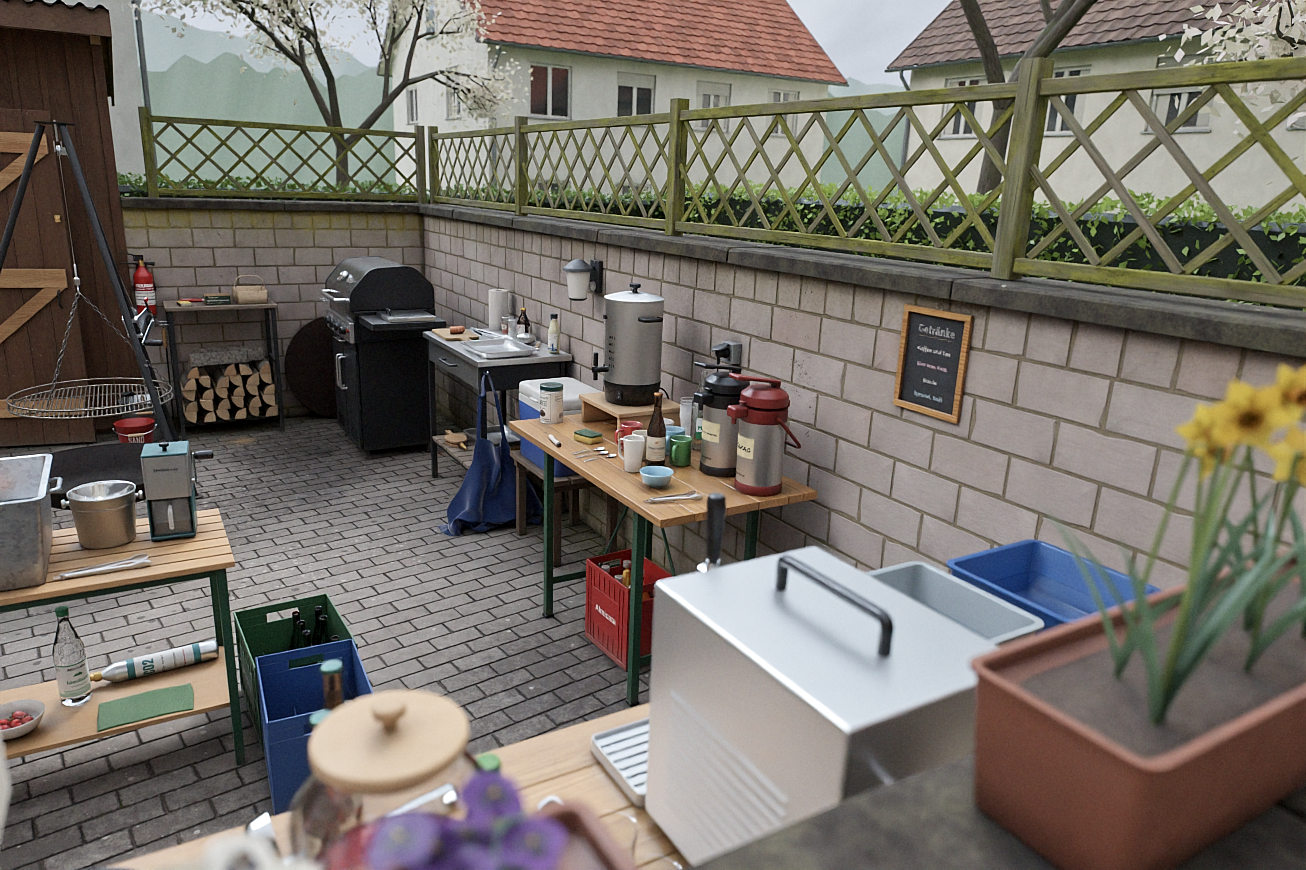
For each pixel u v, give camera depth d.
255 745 2.703
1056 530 2.183
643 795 1.364
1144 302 1.952
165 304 5.533
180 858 1.237
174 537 2.548
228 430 5.920
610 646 3.267
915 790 0.859
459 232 5.763
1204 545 0.712
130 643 3.248
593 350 4.271
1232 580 1.026
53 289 5.204
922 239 9.282
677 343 3.606
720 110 3.354
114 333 5.619
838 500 2.865
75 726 2.436
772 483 2.779
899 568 1.829
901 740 0.967
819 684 0.998
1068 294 2.055
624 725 1.531
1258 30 5.373
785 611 1.168
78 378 5.389
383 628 3.427
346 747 0.798
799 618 1.150
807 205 10.765
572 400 3.872
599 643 3.336
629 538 4.159
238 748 2.595
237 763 2.605
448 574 3.913
